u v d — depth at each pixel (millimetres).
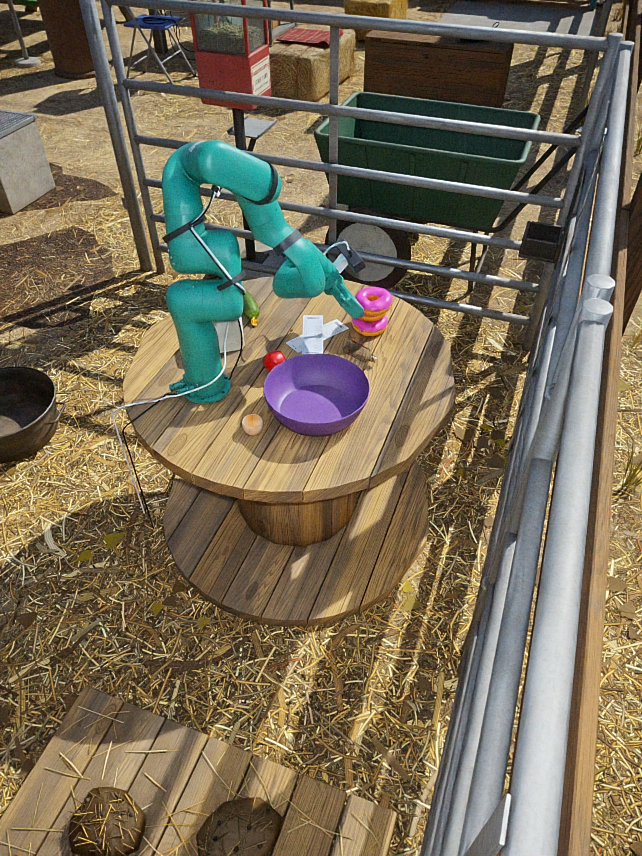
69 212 3677
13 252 3351
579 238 1642
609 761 1583
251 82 2514
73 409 2493
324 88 5006
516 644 855
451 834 891
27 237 3468
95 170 4091
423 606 1886
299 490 1403
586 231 1676
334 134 2446
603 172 1254
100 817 1372
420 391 1637
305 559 1956
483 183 2624
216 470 1444
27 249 3373
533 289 2549
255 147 4360
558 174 4048
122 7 6718
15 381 2462
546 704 513
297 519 1888
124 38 6315
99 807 1386
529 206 3731
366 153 2699
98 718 1570
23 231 3509
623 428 2418
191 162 1308
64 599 1903
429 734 1629
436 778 1556
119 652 1785
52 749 1519
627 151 2209
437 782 1415
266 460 1466
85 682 1724
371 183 2813
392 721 1652
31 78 5430
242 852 1330
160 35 5801
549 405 1028
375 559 1956
